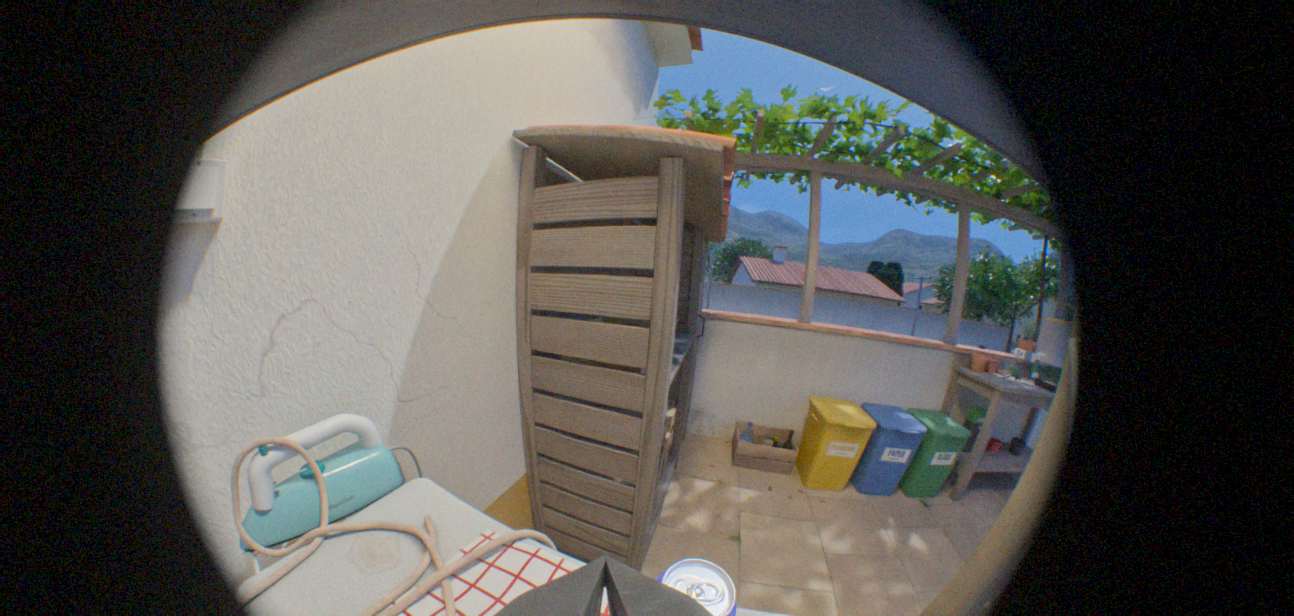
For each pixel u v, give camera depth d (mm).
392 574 207
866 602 655
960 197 1074
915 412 1285
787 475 1578
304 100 202
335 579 170
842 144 1252
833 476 1351
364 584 181
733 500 1398
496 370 763
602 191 644
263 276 227
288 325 273
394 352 465
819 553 963
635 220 1761
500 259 719
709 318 1939
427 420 551
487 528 308
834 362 1659
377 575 198
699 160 562
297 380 290
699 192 805
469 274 627
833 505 1255
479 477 719
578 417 799
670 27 1426
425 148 438
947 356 1298
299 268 278
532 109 696
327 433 275
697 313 1466
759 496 1413
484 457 737
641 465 752
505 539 278
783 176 1966
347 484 279
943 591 345
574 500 882
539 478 922
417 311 506
